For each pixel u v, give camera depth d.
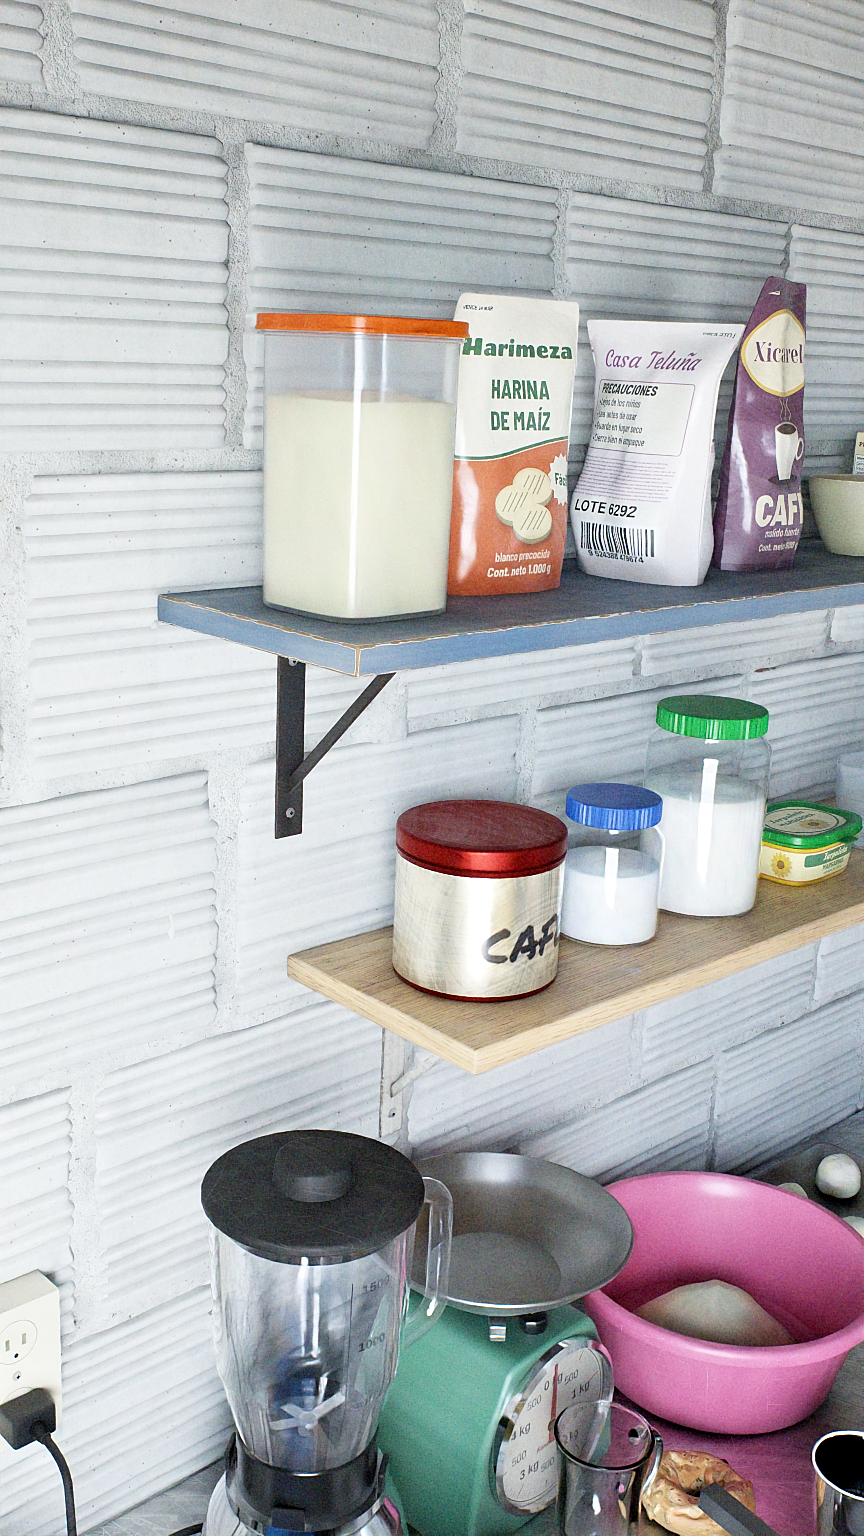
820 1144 1.817
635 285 1.317
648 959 1.233
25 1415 1.070
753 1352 1.280
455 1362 1.204
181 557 1.063
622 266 1.302
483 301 1.050
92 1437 1.192
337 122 1.073
